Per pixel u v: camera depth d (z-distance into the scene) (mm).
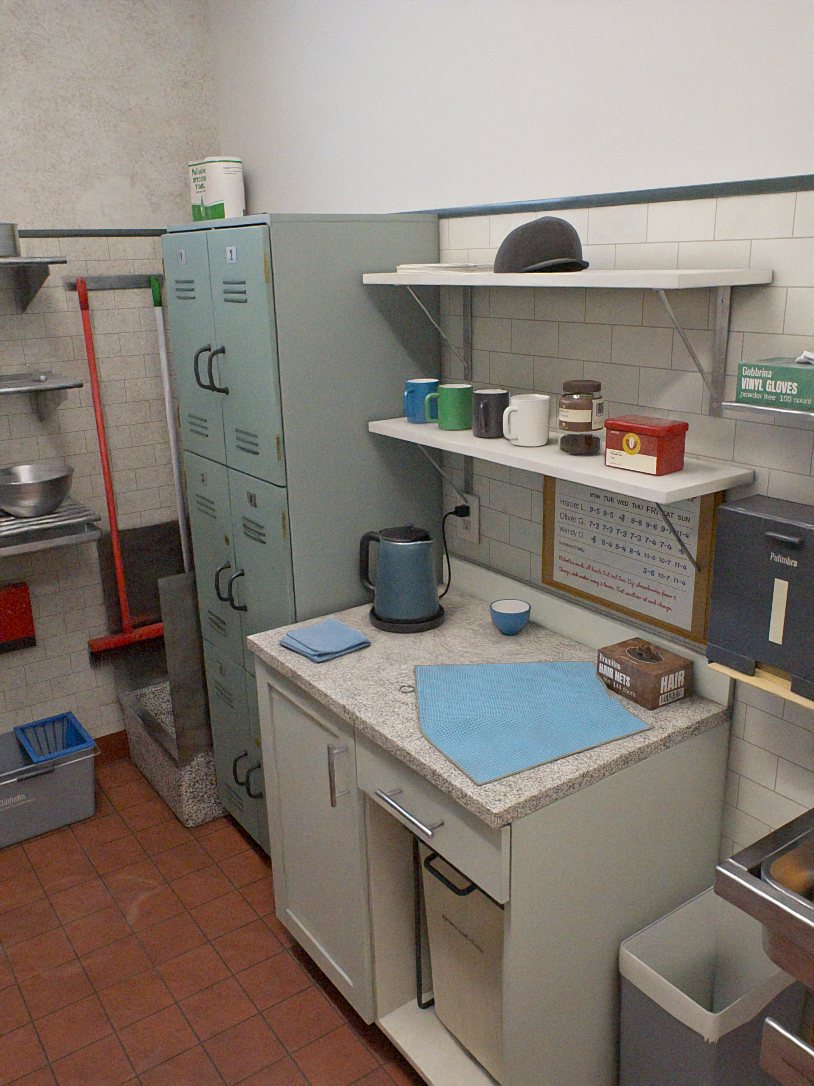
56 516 2795
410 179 2266
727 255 1587
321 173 2590
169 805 3065
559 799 1532
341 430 2188
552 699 1800
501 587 2256
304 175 2667
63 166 2807
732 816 1824
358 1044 2131
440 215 2191
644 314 1758
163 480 3230
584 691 1829
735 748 1784
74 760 2912
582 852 1601
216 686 2756
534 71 1865
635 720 1708
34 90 2714
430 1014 2060
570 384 1739
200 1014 2228
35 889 2690
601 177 1778
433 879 1869
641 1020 1683
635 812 1664
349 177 2481
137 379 3093
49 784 2908
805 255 1471
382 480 2291
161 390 3149
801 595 1468
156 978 2343
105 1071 2077
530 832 1506
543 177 1902
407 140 2245
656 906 1781
